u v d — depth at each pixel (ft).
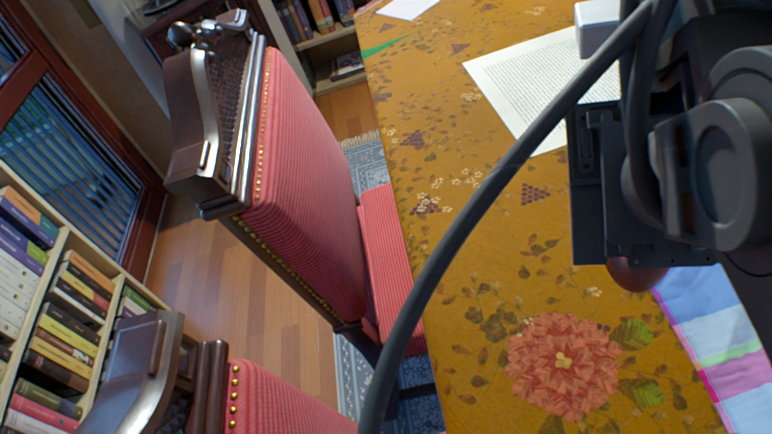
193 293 5.634
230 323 5.167
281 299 5.189
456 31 2.997
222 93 1.929
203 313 5.376
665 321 1.432
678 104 0.517
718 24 0.384
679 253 0.774
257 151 1.933
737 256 0.326
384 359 0.376
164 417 1.029
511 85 2.455
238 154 1.791
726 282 1.444
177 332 1.129
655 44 0.369
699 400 1.249
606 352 1.429
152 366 1.032
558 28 2.704
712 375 1.277
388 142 2.415
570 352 1.464
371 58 3.049
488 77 2.560
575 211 0.893
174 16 4.599
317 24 7.015
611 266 1.044
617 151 0.788
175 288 5.781
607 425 1.289
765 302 0.289
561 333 1.514
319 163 2.360
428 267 0.391
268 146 1.967
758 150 0.253
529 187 1.961
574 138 0.870
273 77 2.379
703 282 1.470
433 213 2.013
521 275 1.698
